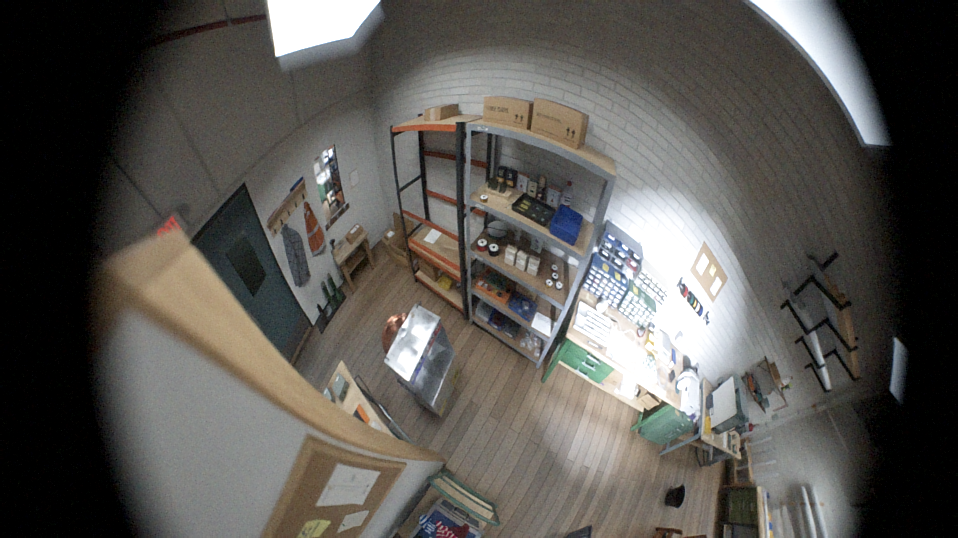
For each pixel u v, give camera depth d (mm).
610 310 1468
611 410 1859
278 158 556
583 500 1288
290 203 1027
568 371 2133
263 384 73
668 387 1070
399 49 890
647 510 914
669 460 1245
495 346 2251
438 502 985
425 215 2317
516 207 1313
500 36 691
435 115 1133
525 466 1569
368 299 2414
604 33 349
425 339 1311
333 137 1280
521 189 1448
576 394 1987
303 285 1678
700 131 310
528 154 1322
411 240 2189
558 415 1863
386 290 2521
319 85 566
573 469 1522
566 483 1438
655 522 723
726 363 710
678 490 793
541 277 1556
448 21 626
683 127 411
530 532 1123
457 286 2437
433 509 878
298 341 1744
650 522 765
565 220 1295
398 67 1086
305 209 1307
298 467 109
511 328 2230
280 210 884
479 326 2367
